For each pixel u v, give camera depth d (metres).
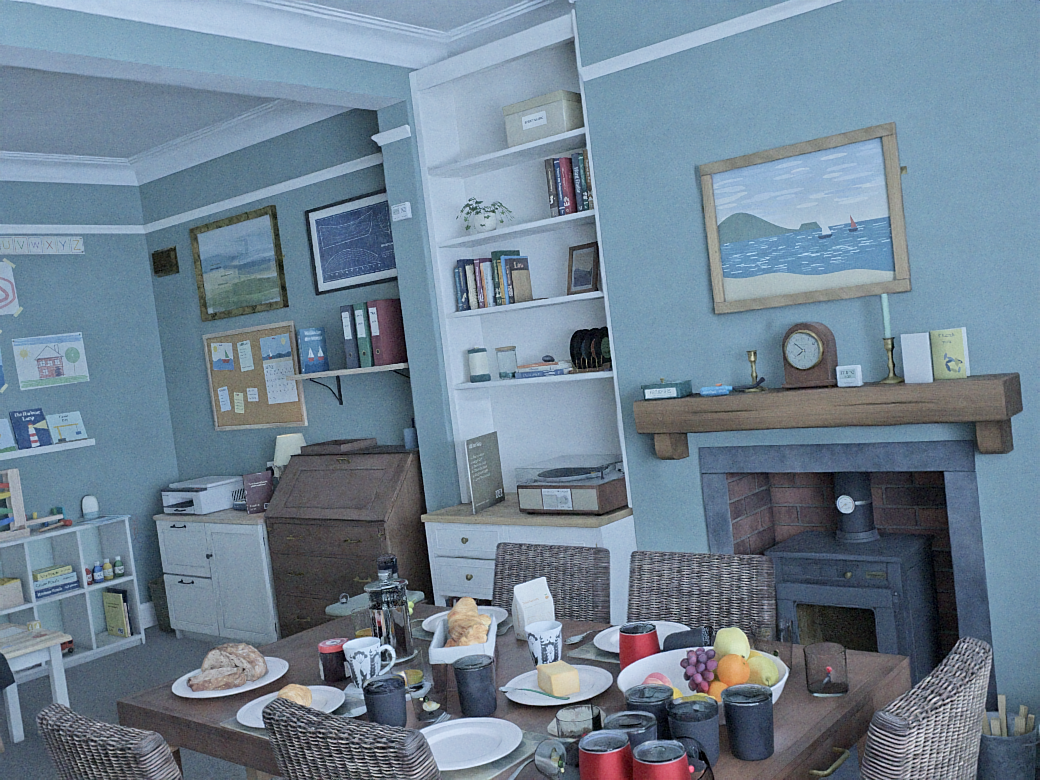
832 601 3.485
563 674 2.137
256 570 5.418
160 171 6.346
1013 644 3.185
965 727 1.660
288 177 5.604
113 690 5.170
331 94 4.317
